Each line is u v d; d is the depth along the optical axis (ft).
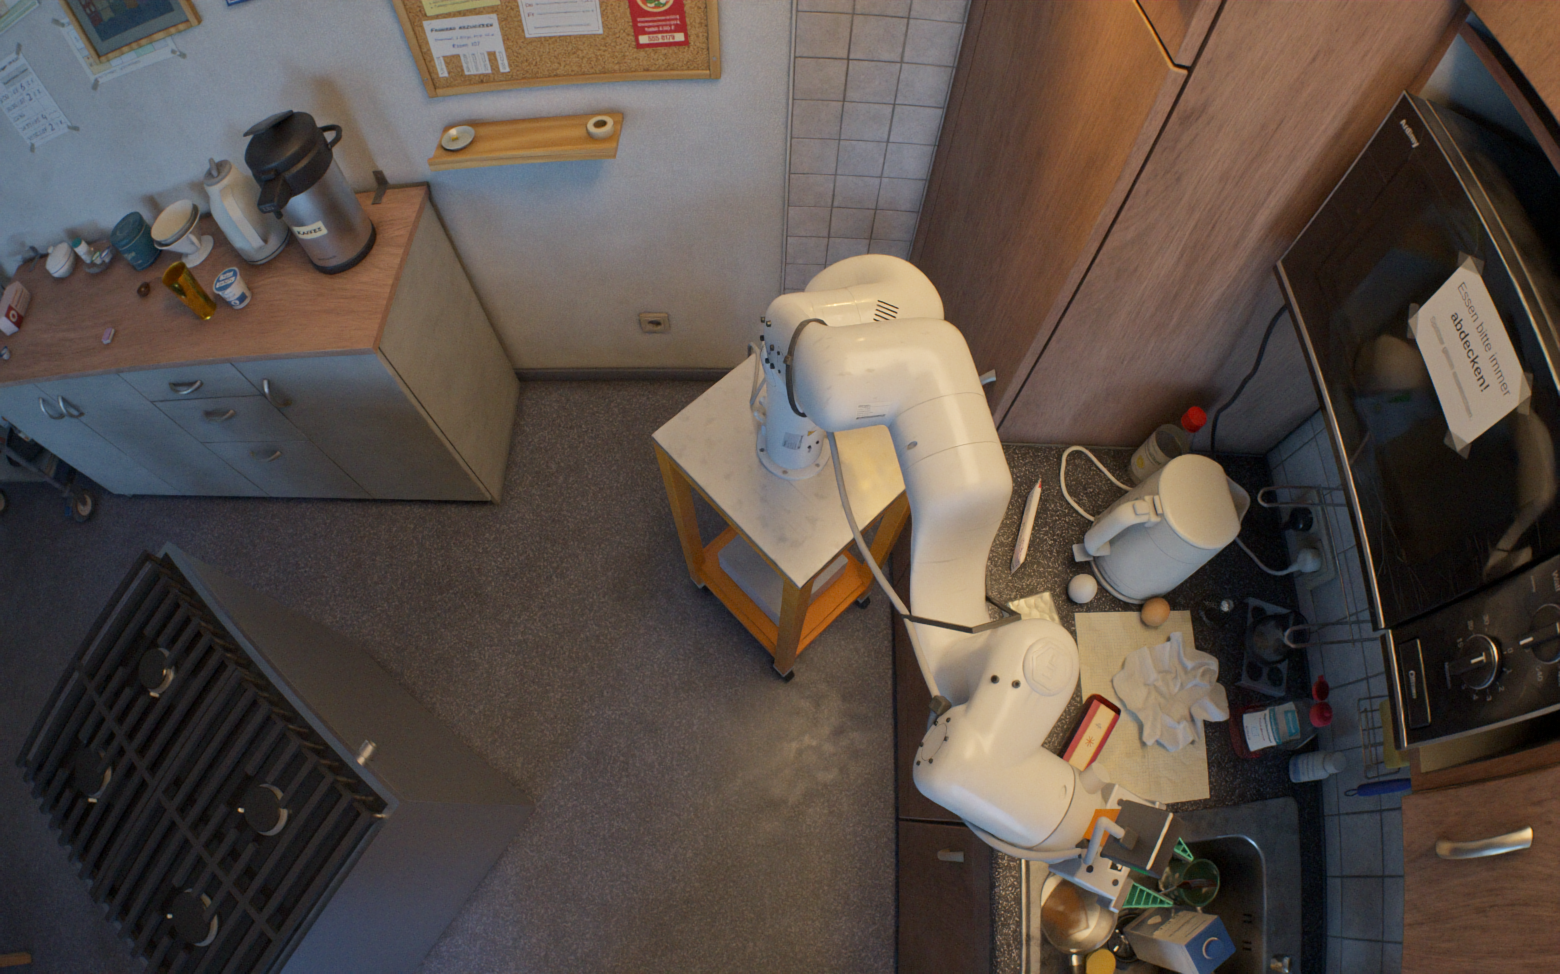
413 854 4.055
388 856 3.732
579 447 7.369
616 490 7.191
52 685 6.245
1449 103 1.472
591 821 6.021
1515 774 1.217
